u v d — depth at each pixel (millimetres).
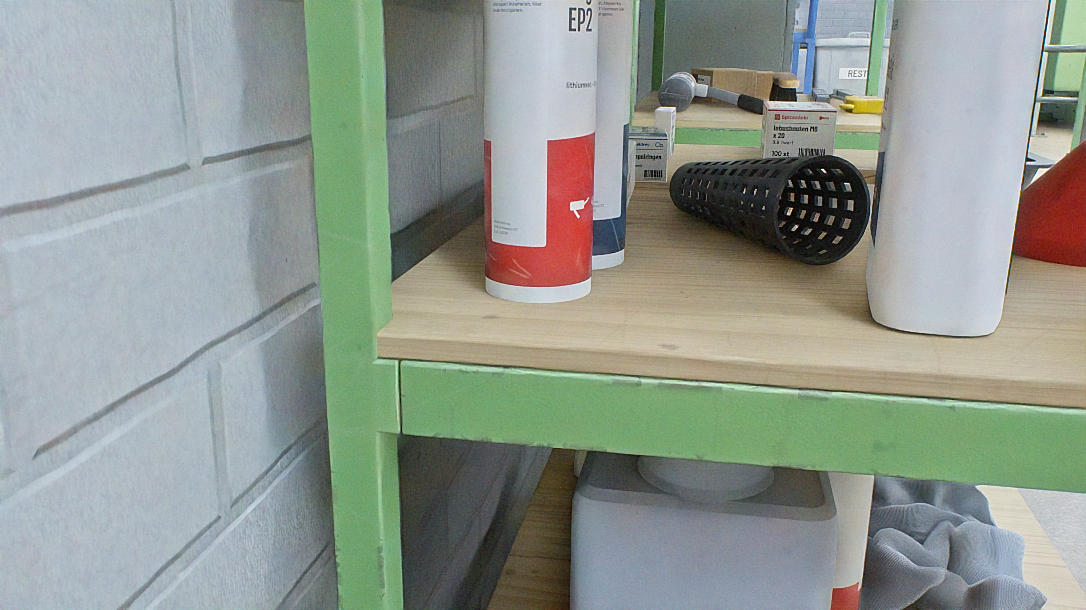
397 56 591
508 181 445
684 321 431
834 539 462
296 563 486
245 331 417
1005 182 388
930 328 410
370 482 428
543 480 992
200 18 366
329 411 422
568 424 403
